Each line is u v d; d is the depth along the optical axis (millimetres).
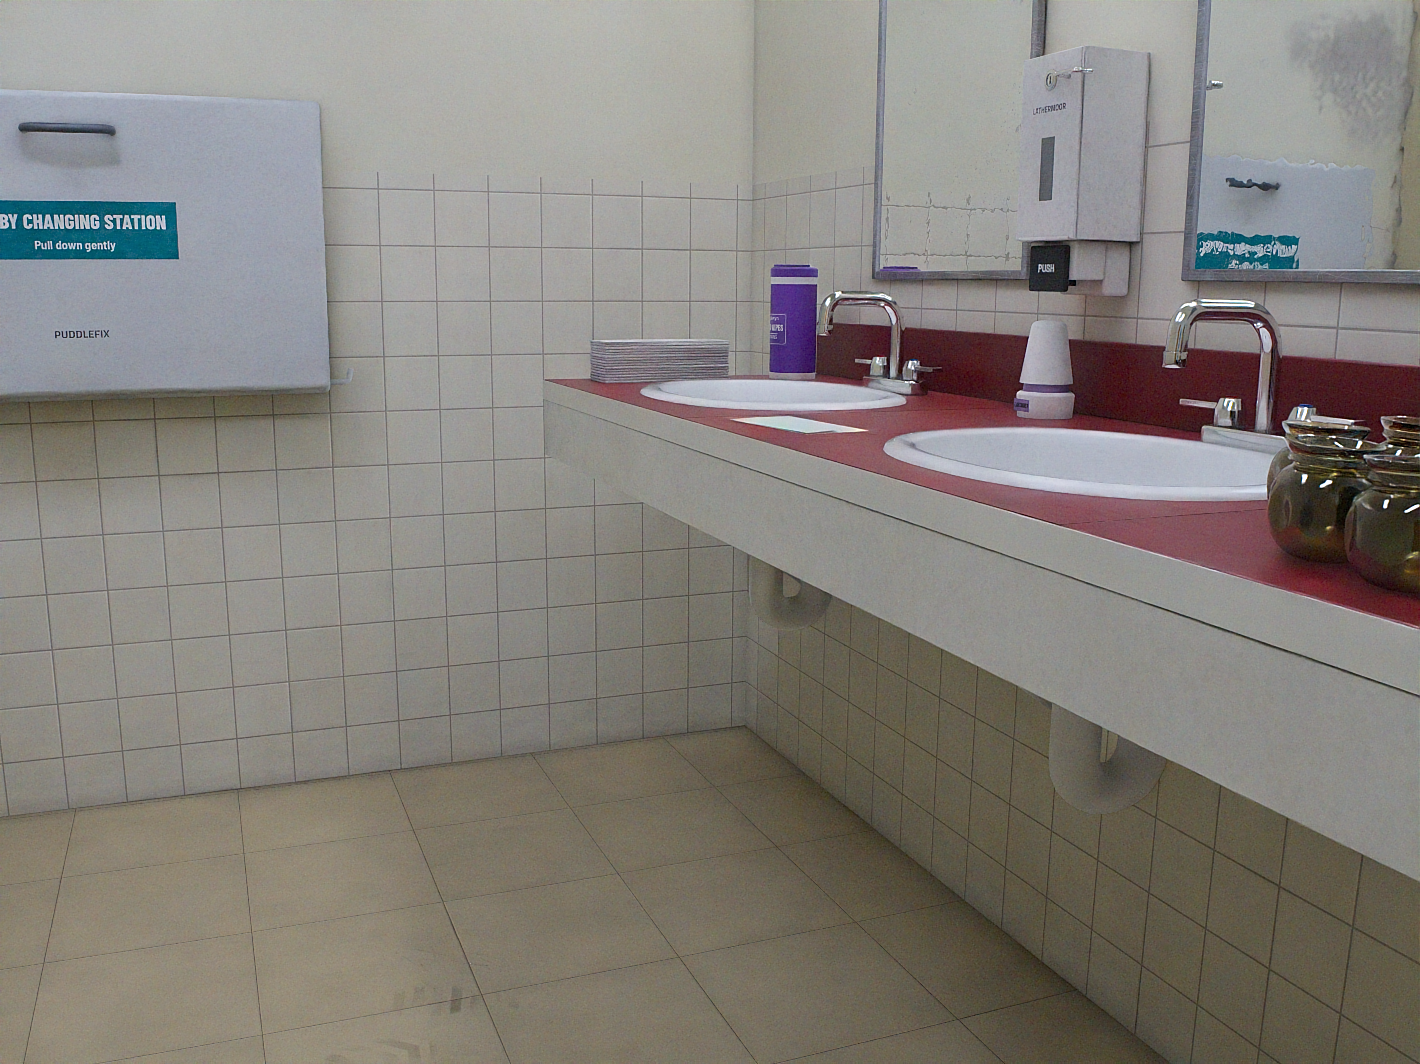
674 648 2871
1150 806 1680
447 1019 1766
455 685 2696
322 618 2566
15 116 2109
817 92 2428
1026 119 1660
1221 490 1036
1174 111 1552
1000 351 1894
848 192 2342
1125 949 1744
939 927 2037
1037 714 1905
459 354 2572
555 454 2225
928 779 2214
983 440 1446
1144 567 839
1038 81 1630
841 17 2320
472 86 2483
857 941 1993
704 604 2879
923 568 1104
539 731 2787
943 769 2165
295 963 1905
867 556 1197
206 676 2501
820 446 1355
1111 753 1750
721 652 2917
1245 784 767
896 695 2300
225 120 2235
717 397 2153
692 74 2643
